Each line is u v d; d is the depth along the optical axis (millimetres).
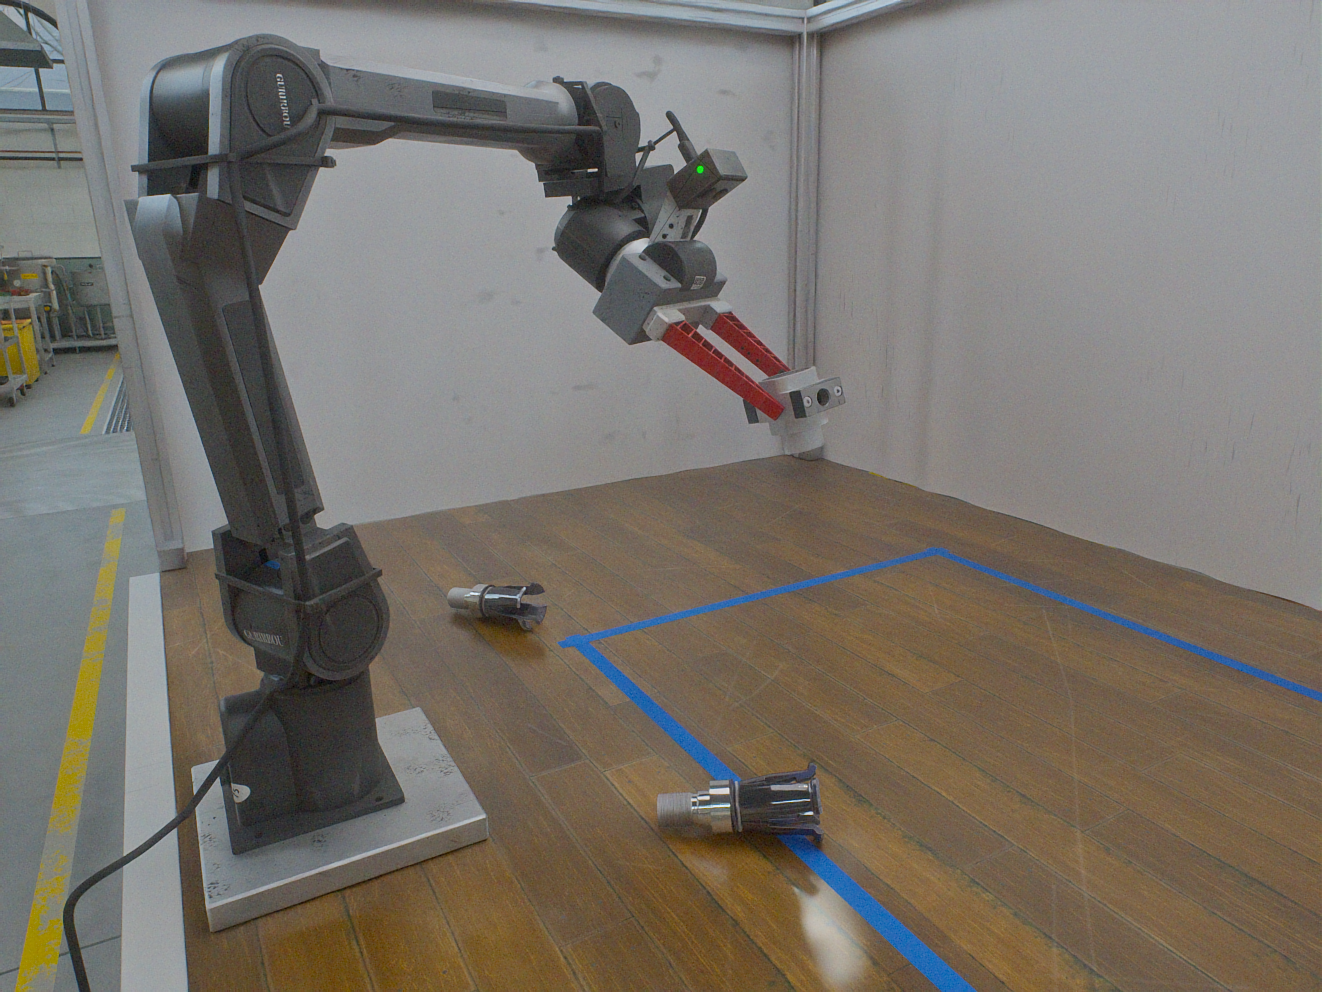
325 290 1116
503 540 1121
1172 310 944
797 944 474
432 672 782
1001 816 573
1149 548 1007
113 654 2895
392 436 1196
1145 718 683
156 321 1036
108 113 970
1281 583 894
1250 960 457
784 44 1347
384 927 492
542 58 1181
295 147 459
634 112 677
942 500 1243
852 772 623
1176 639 811
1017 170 1082
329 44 1057
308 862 518
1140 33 928
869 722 686
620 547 1086
